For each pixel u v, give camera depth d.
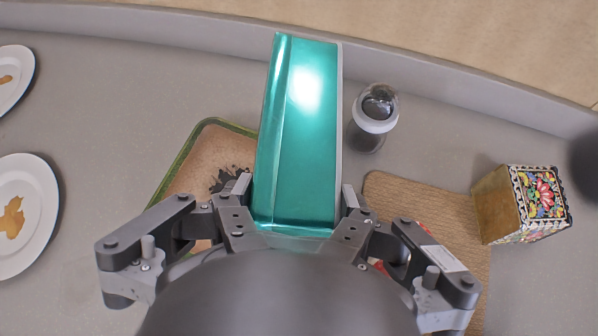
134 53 0.646
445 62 0.550
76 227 0.493
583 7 0.384
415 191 0.542
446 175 0.561
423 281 0.119
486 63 0.538
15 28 0.675
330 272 0.067
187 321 0.054
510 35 0.472
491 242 0.480
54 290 0.450
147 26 0.613
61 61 0.635
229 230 0.119
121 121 0.577
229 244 0.107
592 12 0.384
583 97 0.525
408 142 0.584
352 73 0.618
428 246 0.133
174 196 0.152
